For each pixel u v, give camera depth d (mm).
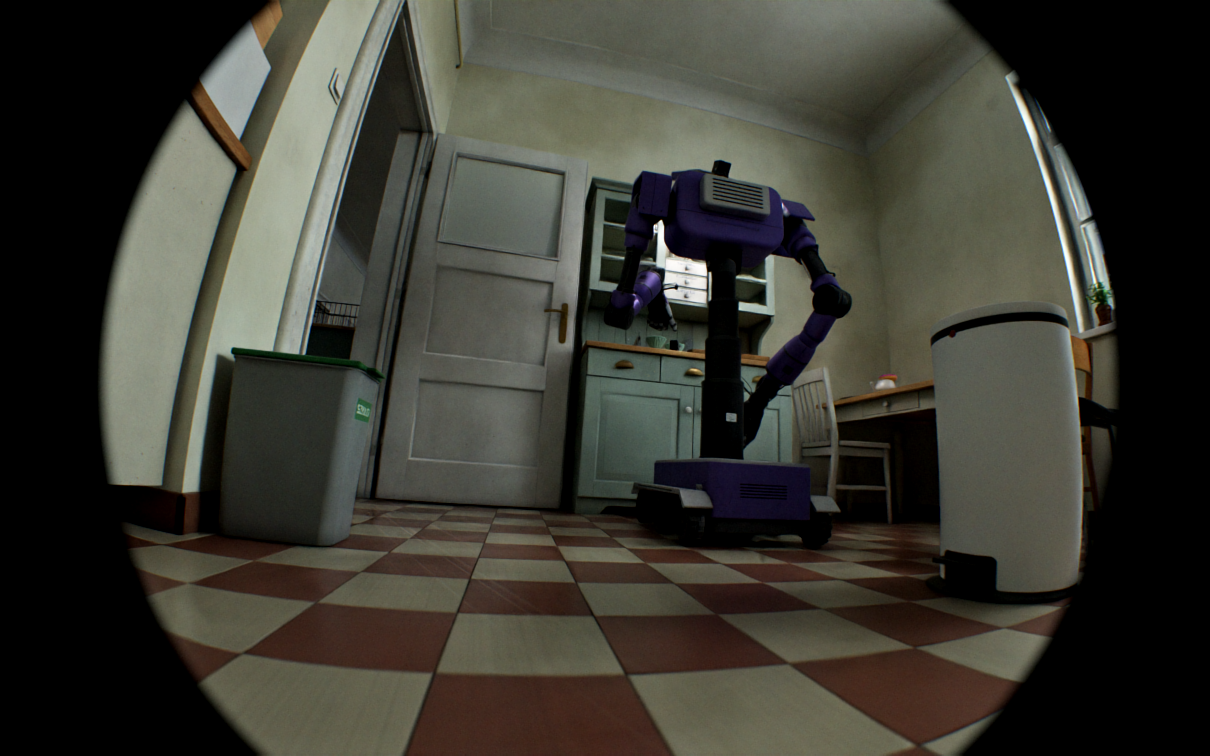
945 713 351
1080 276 2015
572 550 1186
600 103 3169
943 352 938
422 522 1480
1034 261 2197
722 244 1872
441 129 2772
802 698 410
